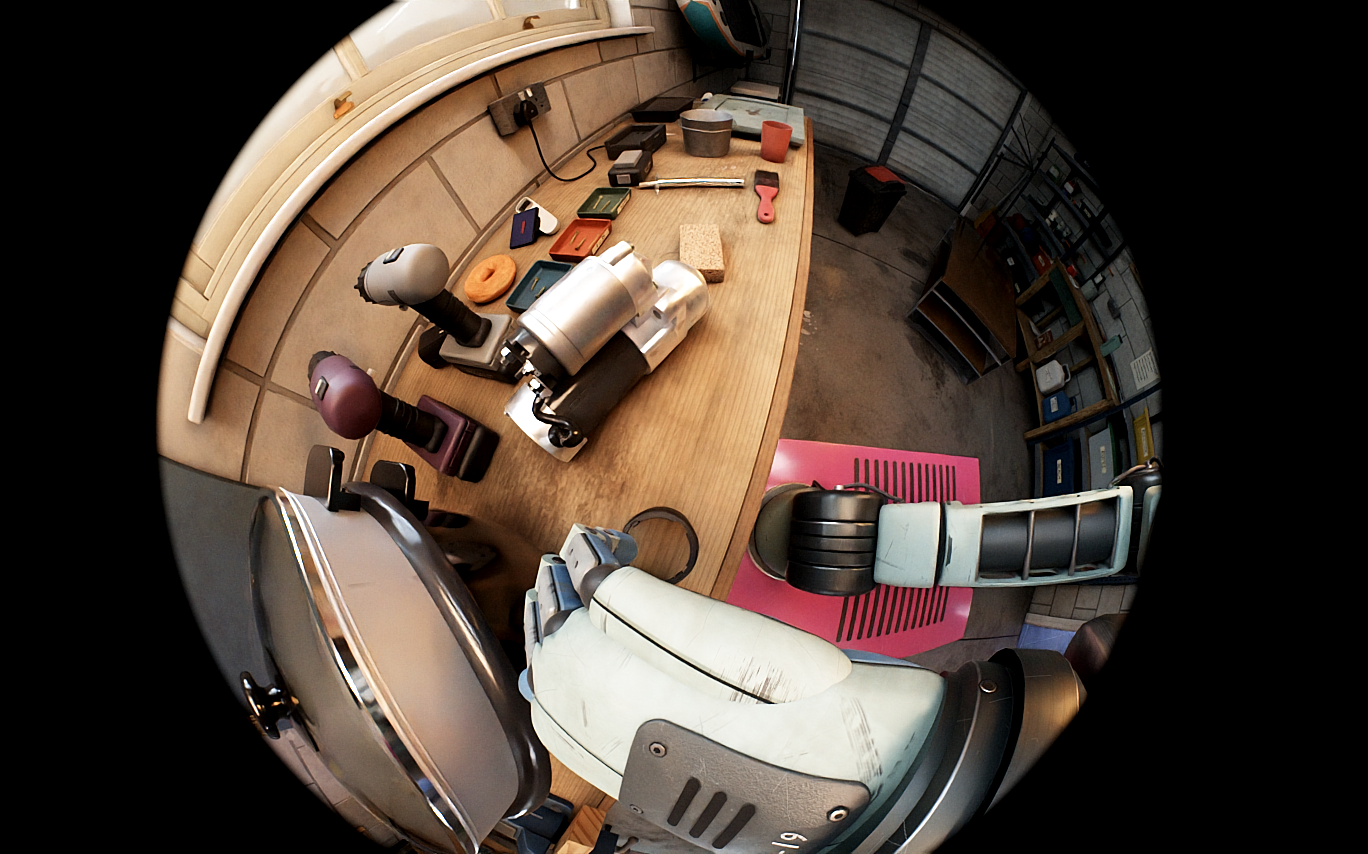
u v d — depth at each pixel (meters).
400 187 0.240
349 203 0.173
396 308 0.352
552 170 0.535
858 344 1.277
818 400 1.220
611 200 0.461
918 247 1.464
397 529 0.110
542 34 0.222
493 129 0.320
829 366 1.258
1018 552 0.124
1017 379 1.105
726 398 0.335
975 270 0.875
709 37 0.423
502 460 0.340
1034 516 0.117
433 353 0.349
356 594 0.062
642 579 0.054
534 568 0.204
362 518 0.103
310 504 0.075
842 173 1.772
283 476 0.192
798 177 0.462
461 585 0.109
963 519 0.185
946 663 0.745
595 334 0.210
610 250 0.201
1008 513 0.158
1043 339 0.876
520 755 0.074
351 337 0.284
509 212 0.496
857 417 1.181
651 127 0.499
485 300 0.401
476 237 0.454
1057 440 0.770
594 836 0.096
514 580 0.168
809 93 1.395
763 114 0.536
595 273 0.196
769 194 0.423
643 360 0.290
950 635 0.384
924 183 1.657
